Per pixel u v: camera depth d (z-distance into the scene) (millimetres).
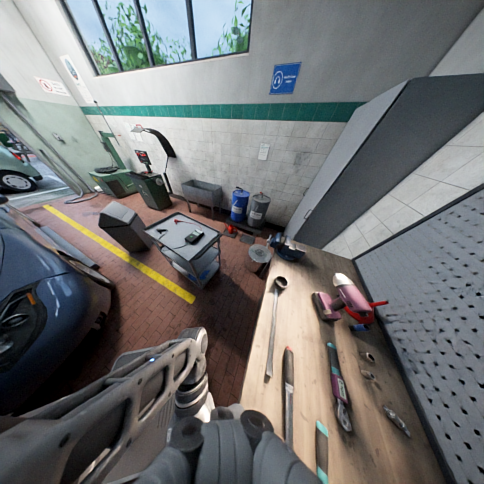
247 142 1743
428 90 567
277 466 60
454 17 766
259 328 556
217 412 130
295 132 1445
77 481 278
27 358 626
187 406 233
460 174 538
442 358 398
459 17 760
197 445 66
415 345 463
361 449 350
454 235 474
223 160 2089
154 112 2076
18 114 2248
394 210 765
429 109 596
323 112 1249
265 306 630
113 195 3204
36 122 2424
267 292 688
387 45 907
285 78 1218
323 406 403
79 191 3278
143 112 2170
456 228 476
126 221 1487
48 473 80
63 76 2450
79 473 98
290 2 962
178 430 73
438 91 559
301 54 1091
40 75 2300
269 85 1298
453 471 320
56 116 2594
